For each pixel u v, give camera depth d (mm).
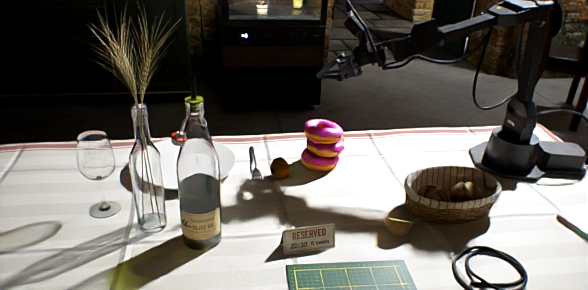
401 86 4084
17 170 1234
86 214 1084
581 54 3463
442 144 1467
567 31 4230
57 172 1233
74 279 906
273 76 3356
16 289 878
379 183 1253
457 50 4940
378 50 1181
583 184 1294
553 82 4347
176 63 3381
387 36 5511
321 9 3167
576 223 1112
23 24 3088
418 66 4585
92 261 951
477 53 4617
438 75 4378
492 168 1326
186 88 3472
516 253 1028
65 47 3198
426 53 4982
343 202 1169
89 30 3180
